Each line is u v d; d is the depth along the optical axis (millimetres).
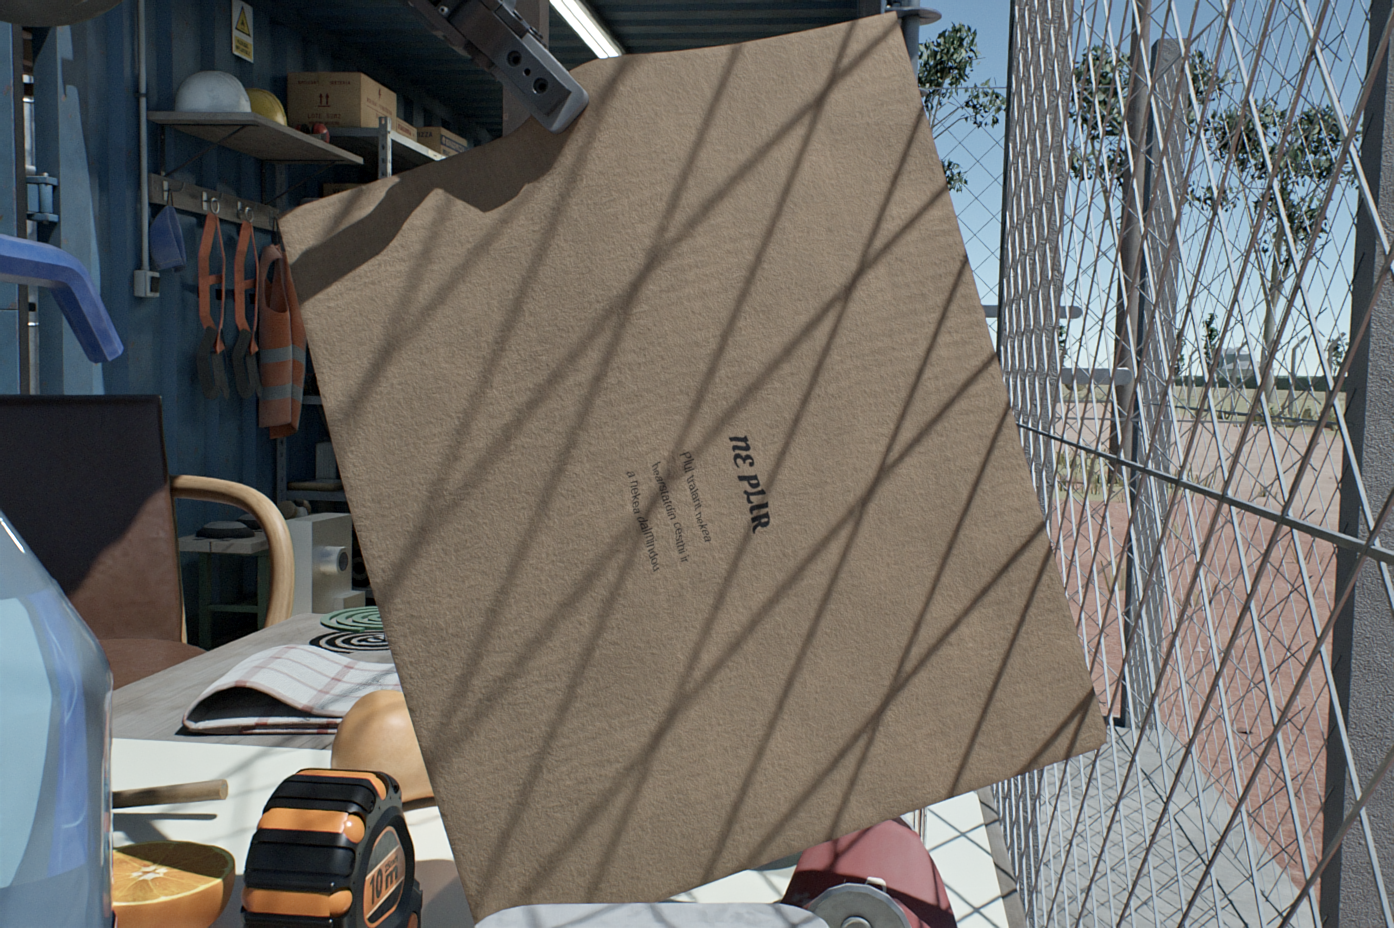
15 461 2174
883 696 549
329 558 4217
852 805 548
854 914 534
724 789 544
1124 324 1023
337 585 4340
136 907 553
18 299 3700
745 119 541
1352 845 2058
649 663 539
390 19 5268
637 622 538
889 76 551
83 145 3872
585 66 535
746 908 479
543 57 531
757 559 542
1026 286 2066
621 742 540
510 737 538
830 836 548
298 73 5090
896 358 548
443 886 654
